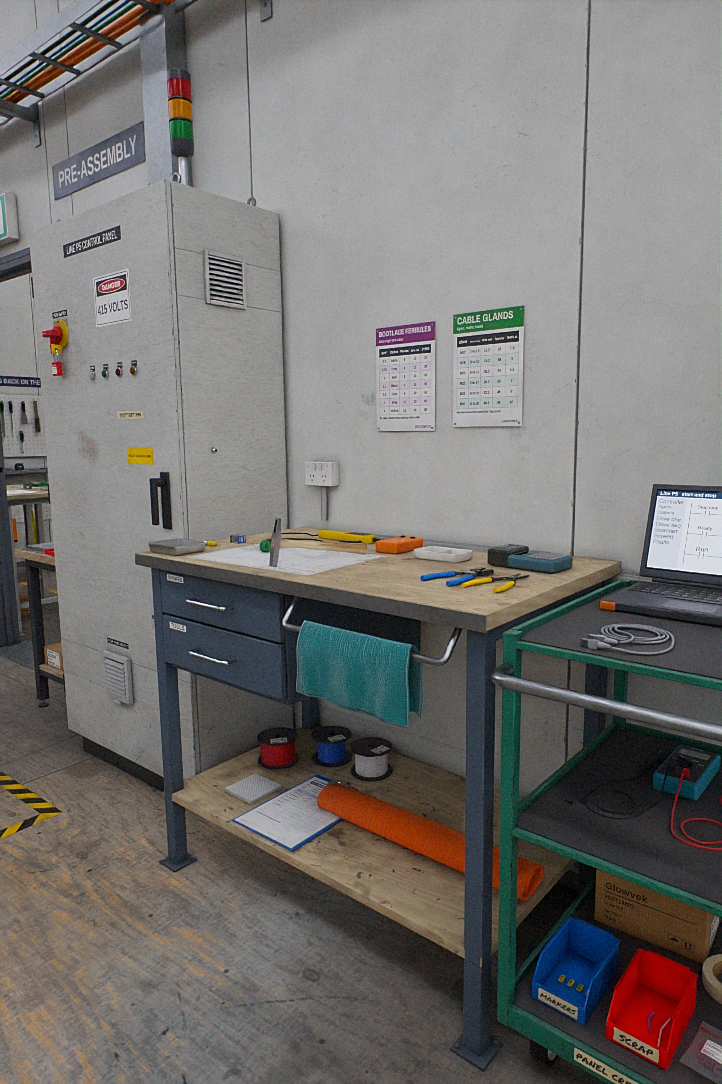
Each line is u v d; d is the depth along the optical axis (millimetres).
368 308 2081
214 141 2413
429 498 2026
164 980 1582
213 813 1858
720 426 1518
